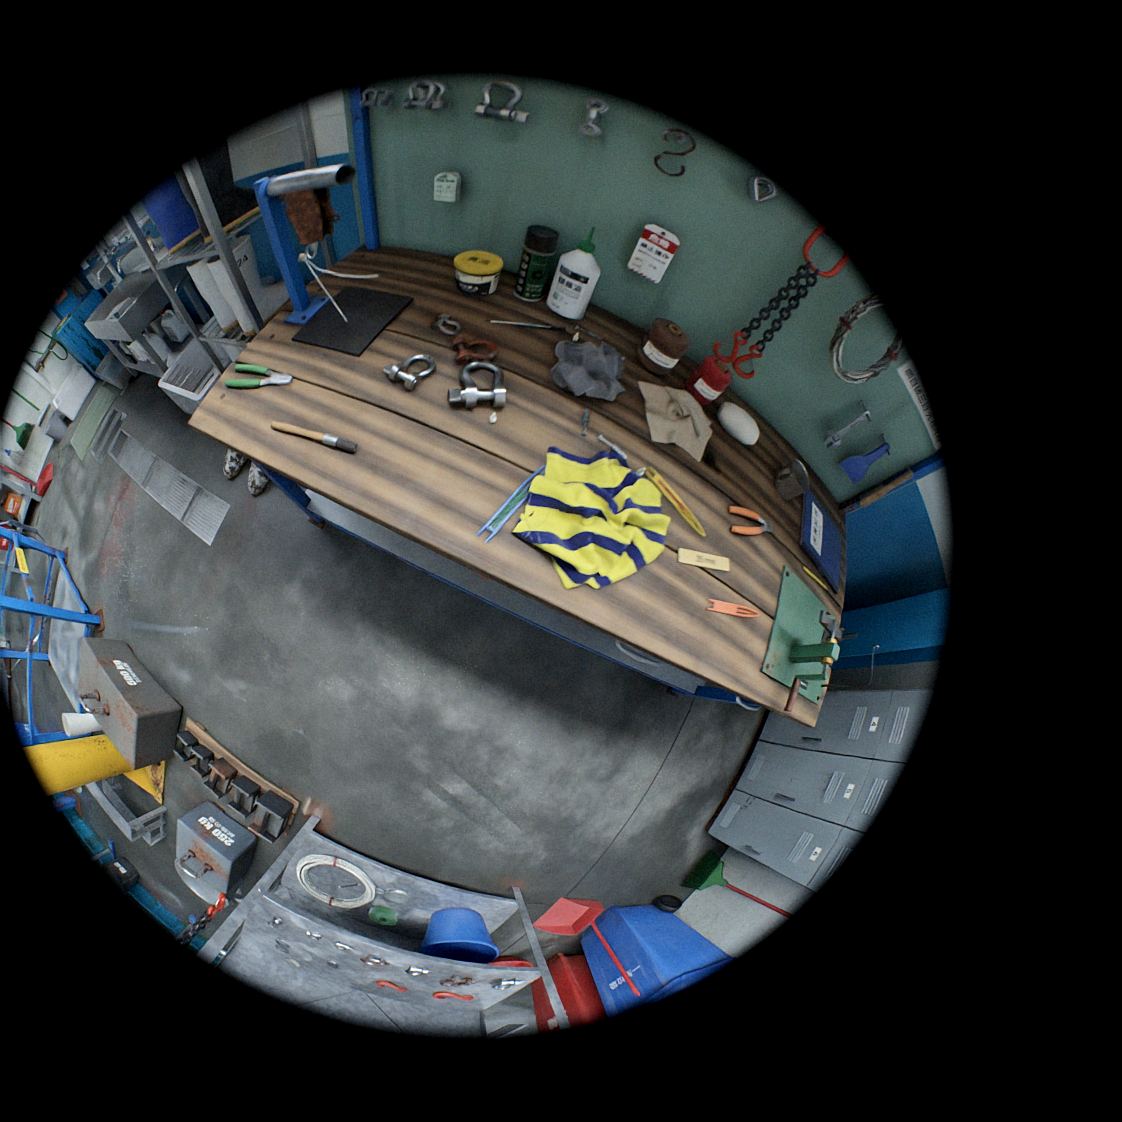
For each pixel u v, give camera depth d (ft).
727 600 1.869
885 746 1.107
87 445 4.585
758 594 1.892
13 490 3.087
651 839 3.847
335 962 1.405
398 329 2.108
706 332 1.889
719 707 4.331
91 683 2.599
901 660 1.435
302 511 4.584
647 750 4.185
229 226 1.336
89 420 4.743
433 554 3.959
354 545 4.536
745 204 0.617
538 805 3.989
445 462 1.927
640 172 0.857
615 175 0.979
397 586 4.469
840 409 1.387
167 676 3.963
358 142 0.991
